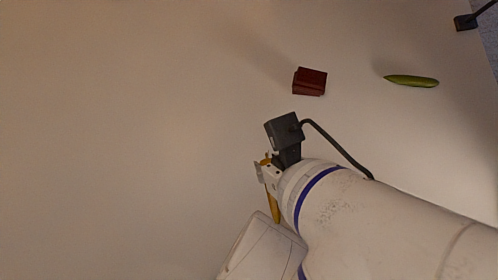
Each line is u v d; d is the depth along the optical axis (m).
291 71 0.760
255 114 0.722
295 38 0.792
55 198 0.659
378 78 0.753
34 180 0.672
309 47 0.783
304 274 0.167
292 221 0.215
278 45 0.785
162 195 0.660
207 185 0.667
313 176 0.208
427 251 0.116
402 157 0.687
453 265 0.108
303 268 0.173
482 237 0.115
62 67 0.762
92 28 0.800
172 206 0.652
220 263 0.615
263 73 0.759
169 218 0.644
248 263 0.321
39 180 0.672
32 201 0.658
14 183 0.670
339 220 0.160
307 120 0.213
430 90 0.741
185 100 0.735
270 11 0.820
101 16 0.812
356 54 0.776
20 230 0.640
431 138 0.702
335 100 0.734
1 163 0.685
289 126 0.248
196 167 0.680
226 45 0.786
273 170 0.288
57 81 0.750
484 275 0.102
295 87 0.686
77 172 0.677
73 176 0.674
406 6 0.820
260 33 0.798
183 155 0.689
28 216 0.648
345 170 0.204
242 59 0.772
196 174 0.675
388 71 0.759
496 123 0.712
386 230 0.134
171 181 0.670
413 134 0.705
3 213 0.651
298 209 0.203
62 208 0.652
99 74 0.757
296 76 0.676
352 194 0.167
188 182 0.669
